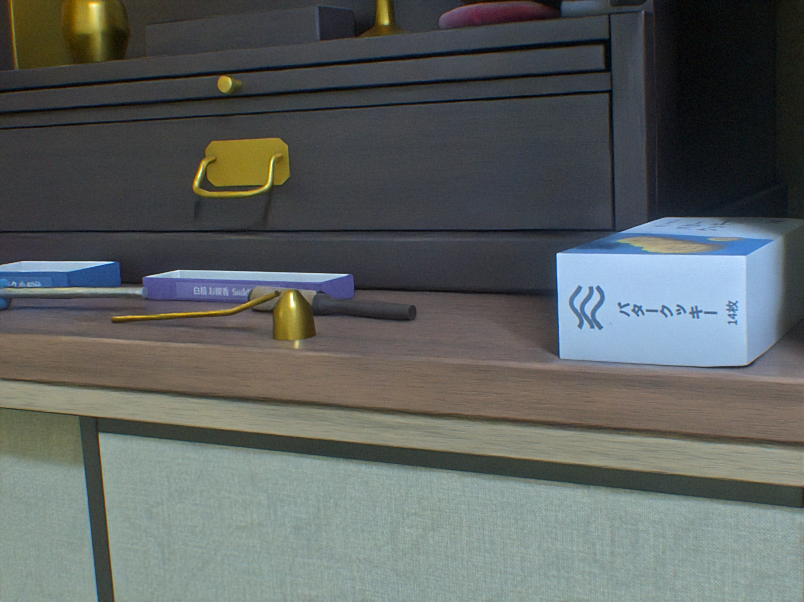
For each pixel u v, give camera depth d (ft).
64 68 2.931
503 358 1.772
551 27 2.304
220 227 2.780
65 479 2.449
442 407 1.816
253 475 2.094
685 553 1.725
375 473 1.967
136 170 2.874
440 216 2.492
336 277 2.489
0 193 3.113
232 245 2.723
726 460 1.626
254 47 2.651
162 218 2.860
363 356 1.873
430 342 1.931
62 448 2.438
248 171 2.708
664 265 1.639
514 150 2.385
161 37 3.077
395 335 2.012
